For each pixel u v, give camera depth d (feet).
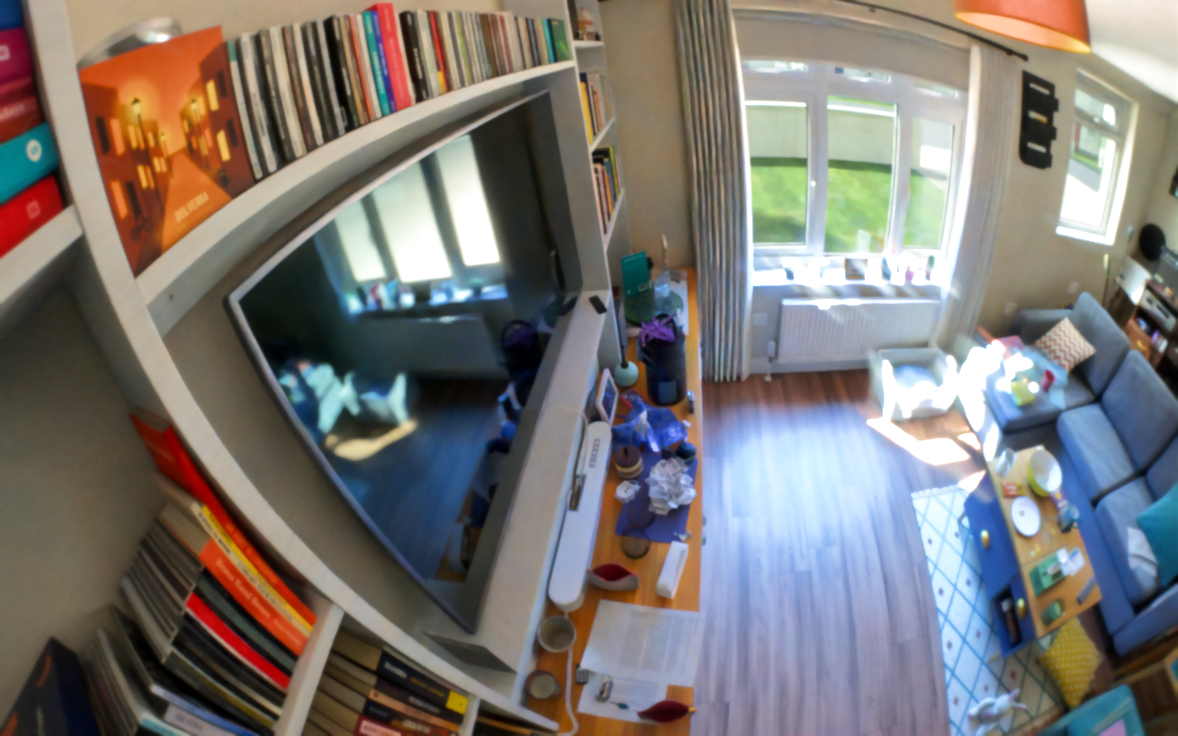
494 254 2.729
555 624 3.245
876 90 5.711
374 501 1.495
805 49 5.526
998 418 5.082
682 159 6.823
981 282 6.289
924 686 3.213
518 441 3.028
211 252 0.994
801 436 7.466
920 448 6.450
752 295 8.038
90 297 0.385
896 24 4.480
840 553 5.467
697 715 4.096
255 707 0.509
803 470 6.878
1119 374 3.194
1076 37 0.673
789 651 4.509
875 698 3.445
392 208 1.680
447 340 2.155
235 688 0.480
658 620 3.262
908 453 6.464
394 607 1.933
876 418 7.317
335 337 1.354
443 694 1.359
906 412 6.932
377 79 1.172
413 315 1.860
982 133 4.633
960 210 5.701
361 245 1.492
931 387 6.895
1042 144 4.345
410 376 1.823
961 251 6.095
